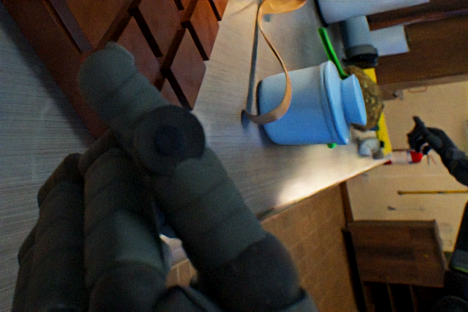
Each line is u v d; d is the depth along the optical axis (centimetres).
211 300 9.8
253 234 10.2
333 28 142.7
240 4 67.0
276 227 345.3
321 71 60.7
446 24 343.8
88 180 12.5
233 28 62.2
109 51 11.7
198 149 10.7
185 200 10.3
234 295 9.7
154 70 33.3
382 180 555.0
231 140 53.5
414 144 123.8
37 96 28.0
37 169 26.9
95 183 12.0
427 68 345.9
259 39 71.8
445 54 341.4
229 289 9.7
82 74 11.5
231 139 53.6
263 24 75.5
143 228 10.5
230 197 10.4
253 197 55.8
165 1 37.1
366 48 138.1
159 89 33.7
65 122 29.7
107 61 11.4
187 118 10.9
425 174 533.7
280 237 348.3
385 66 360.5
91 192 11.9
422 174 535.2
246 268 9.8
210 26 44.5
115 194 11.1
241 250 10.0
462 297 94.5
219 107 52.4
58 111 29.3
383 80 359.8
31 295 11.2
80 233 12.1
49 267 11.2
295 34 94.8
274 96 62.7
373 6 118.5
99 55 11.6
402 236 495.0
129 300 9.0
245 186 54.3
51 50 27.9
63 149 29.0
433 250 479.5
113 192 11.2
